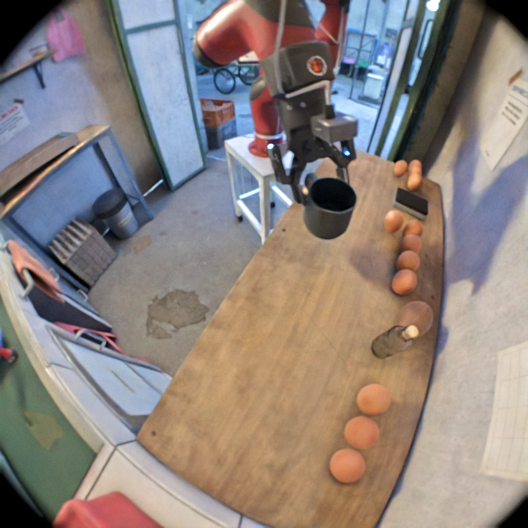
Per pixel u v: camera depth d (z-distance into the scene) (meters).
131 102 1.178
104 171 1.273
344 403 0.291
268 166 0.907
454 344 0.293
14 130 0.585
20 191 0.644
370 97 3.231
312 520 0.196
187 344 1.094
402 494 0.199
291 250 0.436
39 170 0.729
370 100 3.251
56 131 0.821
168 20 0.798
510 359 0.163
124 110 1.167
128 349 1.054
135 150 1.432
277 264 0.418
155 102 1.145
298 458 0.249
